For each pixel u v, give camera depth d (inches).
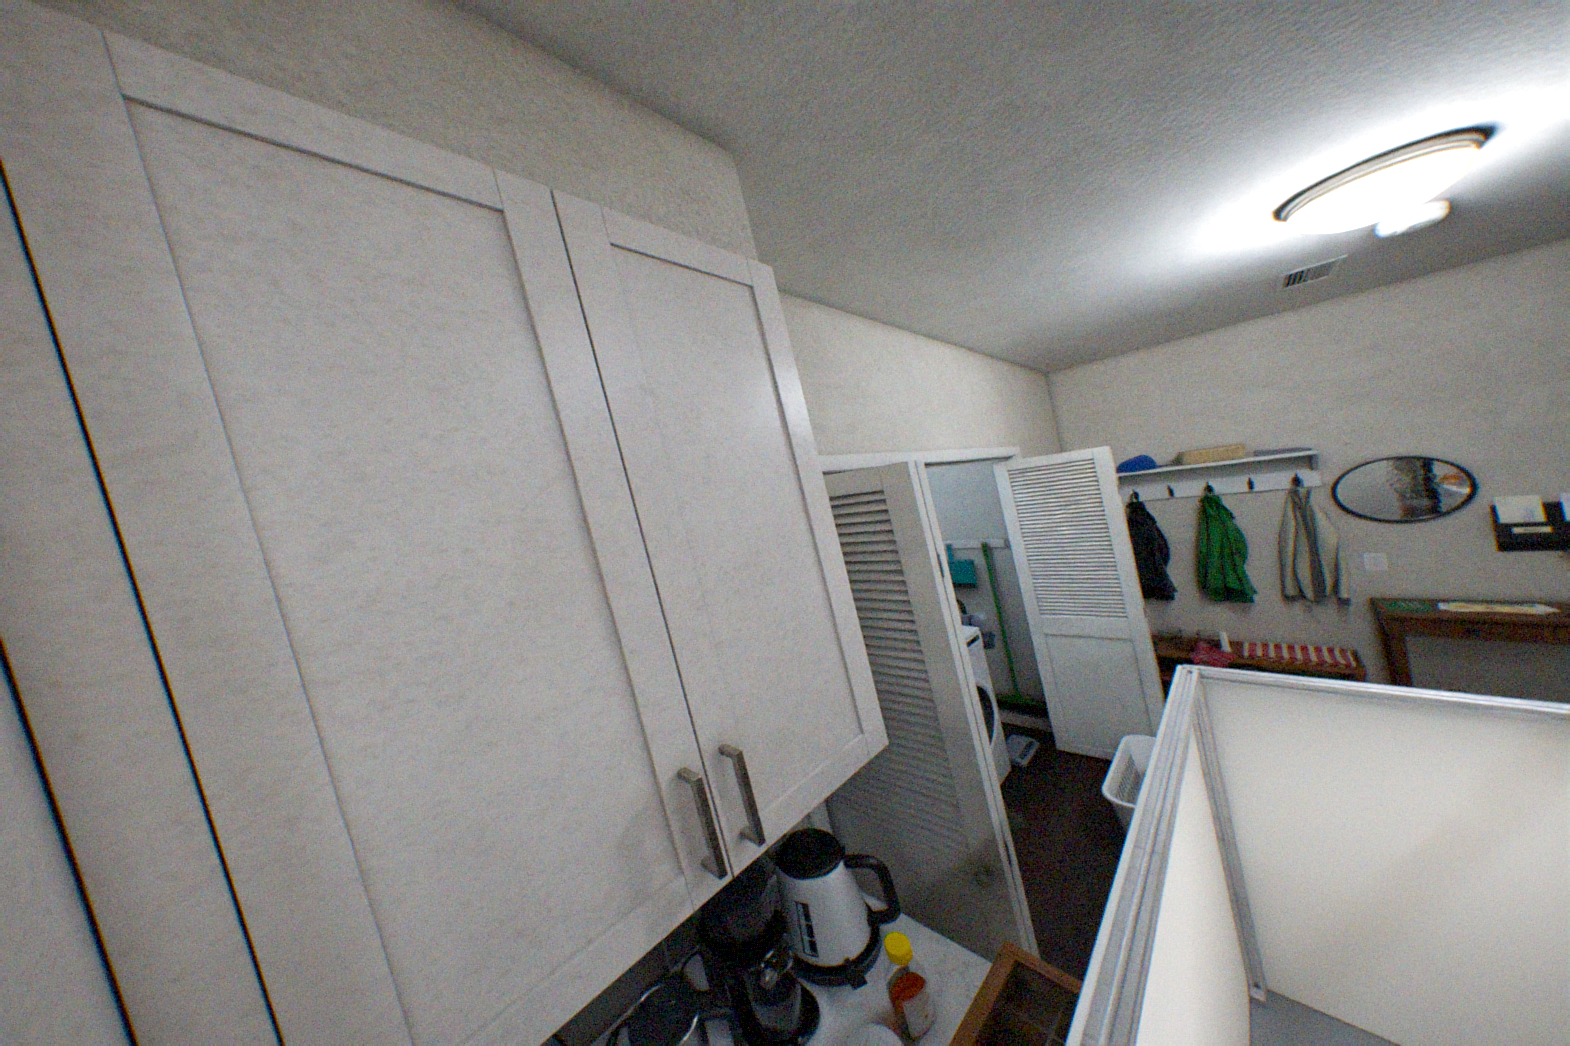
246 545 13.17
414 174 17.28
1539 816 21.54
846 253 45.89
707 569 24.11
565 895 17.63
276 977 12.48
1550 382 75.15
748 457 27.16
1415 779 23.82
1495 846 22.55
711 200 29.06
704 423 25.29
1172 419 106.57
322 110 15.68
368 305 16.00
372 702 14.69
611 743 19.57
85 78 12.35
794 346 52.71
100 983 10.57
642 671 20.68
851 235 42.79
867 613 39.01
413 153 17.35
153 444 12.29
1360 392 88.02
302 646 13.82
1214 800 28.95
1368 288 84.44
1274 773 27.40
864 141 31.46
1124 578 85.24
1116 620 87.27
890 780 40.95
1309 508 92.73
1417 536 87.00
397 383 16.26
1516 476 78.89
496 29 21.19
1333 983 27.54
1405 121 37.57
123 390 12.08
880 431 62.71
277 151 14.94
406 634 15.49
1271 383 95.31
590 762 18.90
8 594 10.64
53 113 11.93
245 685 12.81
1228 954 26.43
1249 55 28.85
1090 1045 11.00
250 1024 12.13
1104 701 91.37
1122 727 90.32
